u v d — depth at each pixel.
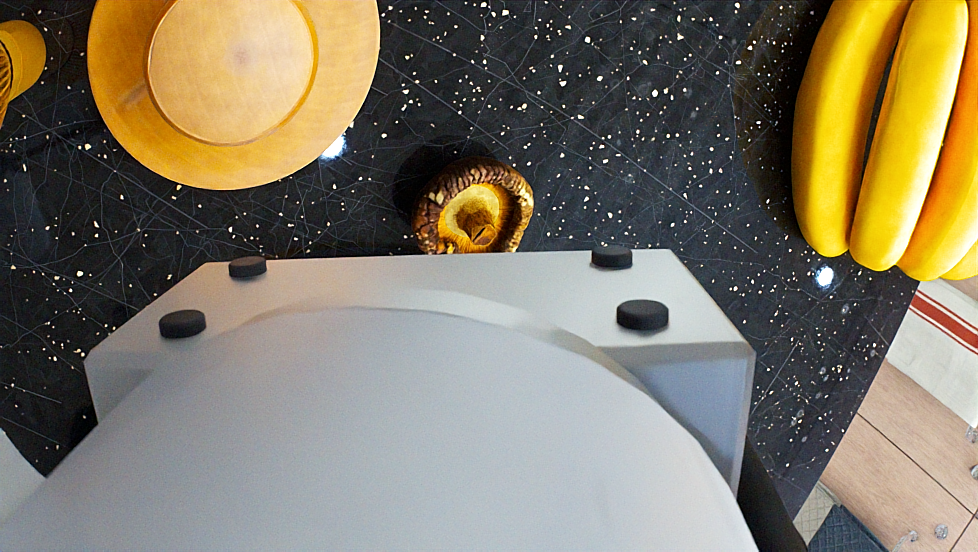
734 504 0.058
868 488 1.431
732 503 0.057
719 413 0.075
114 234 0.245
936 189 0.286
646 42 0.281
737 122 0.311
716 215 0.329
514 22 0.261
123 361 0.077
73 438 0.272
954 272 0.314
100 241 0.245
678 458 0.052
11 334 0.245
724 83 0.301
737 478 0.079
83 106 0.222
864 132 0.294
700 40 0.288
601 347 0.075
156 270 0.257
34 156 0.223
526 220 0.272
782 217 0.344
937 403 1.307
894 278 0.397
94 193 0.237
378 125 0.262
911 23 0.263
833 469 1.539
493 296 0.092
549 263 0.106
